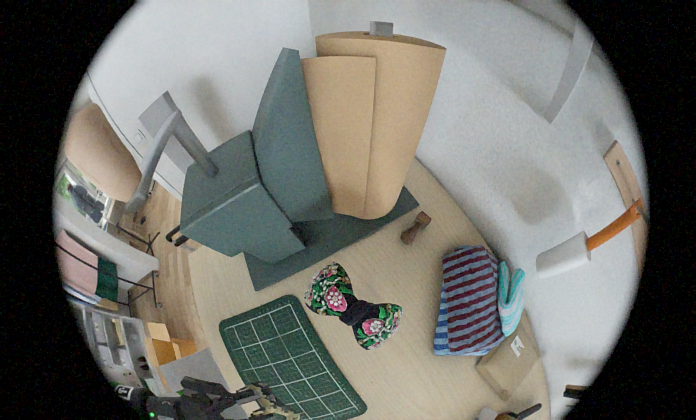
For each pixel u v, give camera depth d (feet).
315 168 0.627
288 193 0.597
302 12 1.360
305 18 1.477
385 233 1.126
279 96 0.344
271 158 0.442
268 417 0.273
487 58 0.460
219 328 0.768
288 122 0.405
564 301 0.380
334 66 0.334
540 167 0.504
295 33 1.655
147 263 2.900
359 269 1.016
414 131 0.550
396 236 1.114
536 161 0.517
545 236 0.565
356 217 1.158
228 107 2.119
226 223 0.483
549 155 0.425
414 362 0.706
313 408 0.537
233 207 0.452
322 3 1.073
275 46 1.706
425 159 1.407
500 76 0.468
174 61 0.862
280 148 0.444
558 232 0.467
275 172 0.487
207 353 0.851
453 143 1.041
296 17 1.404
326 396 0.596
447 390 0.553
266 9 1.070
